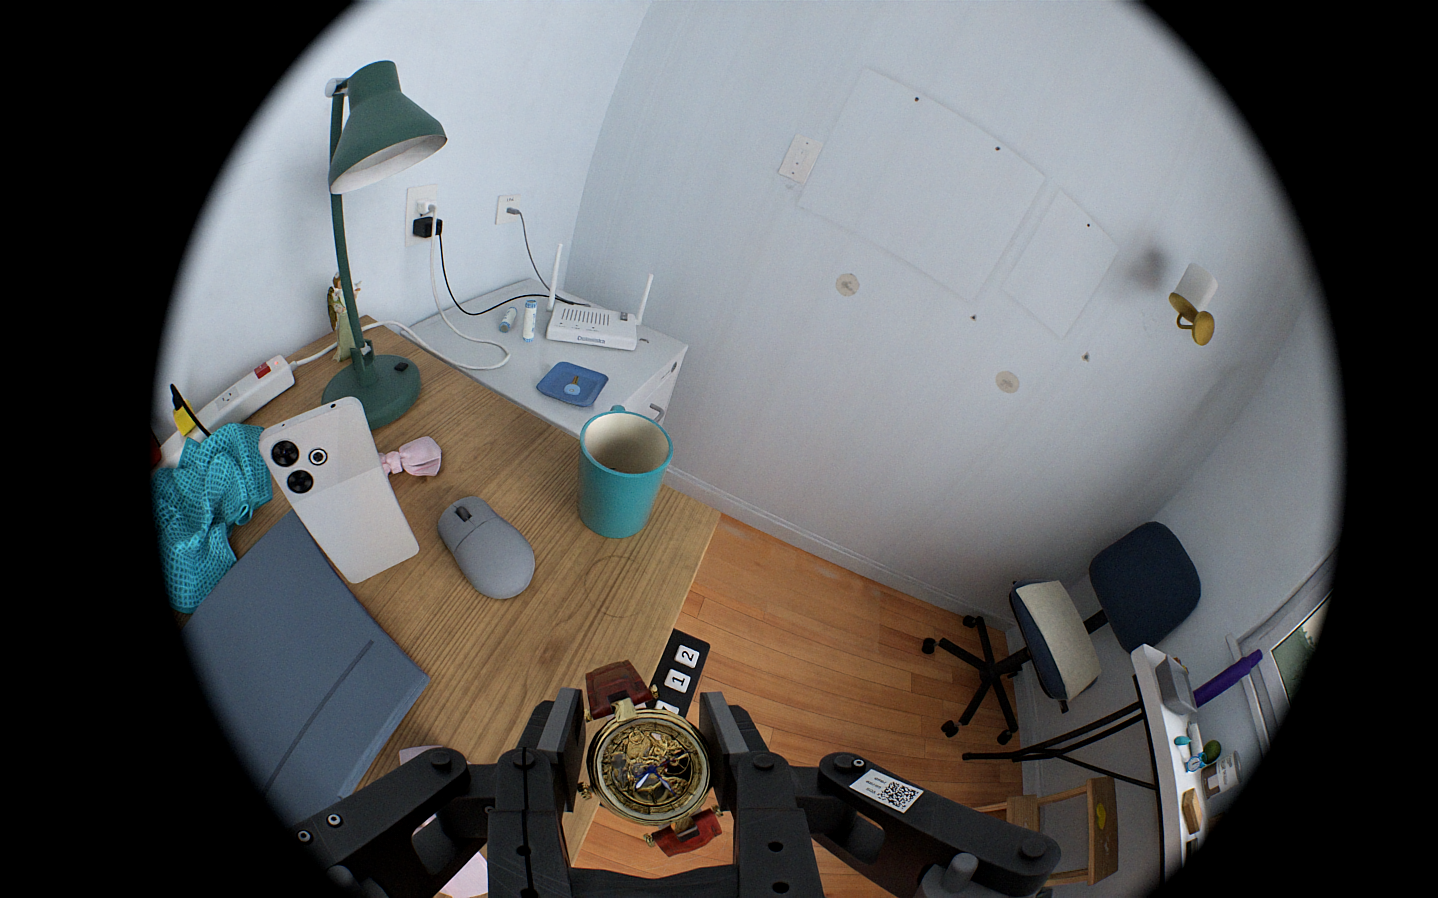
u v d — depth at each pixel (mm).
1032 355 814
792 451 1191
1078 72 342
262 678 75
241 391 164
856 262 824
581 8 364
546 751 61
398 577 214
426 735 148
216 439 112
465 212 527
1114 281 617
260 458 169
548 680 224
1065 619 935
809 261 851
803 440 1158
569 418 540
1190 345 586
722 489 1360
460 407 367
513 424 386
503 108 431
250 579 106
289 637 111
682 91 644
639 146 749
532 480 347
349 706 116
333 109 92
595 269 982
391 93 113
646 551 346
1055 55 341
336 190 139
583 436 290
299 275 246
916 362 928
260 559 122
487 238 630
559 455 384
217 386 150
